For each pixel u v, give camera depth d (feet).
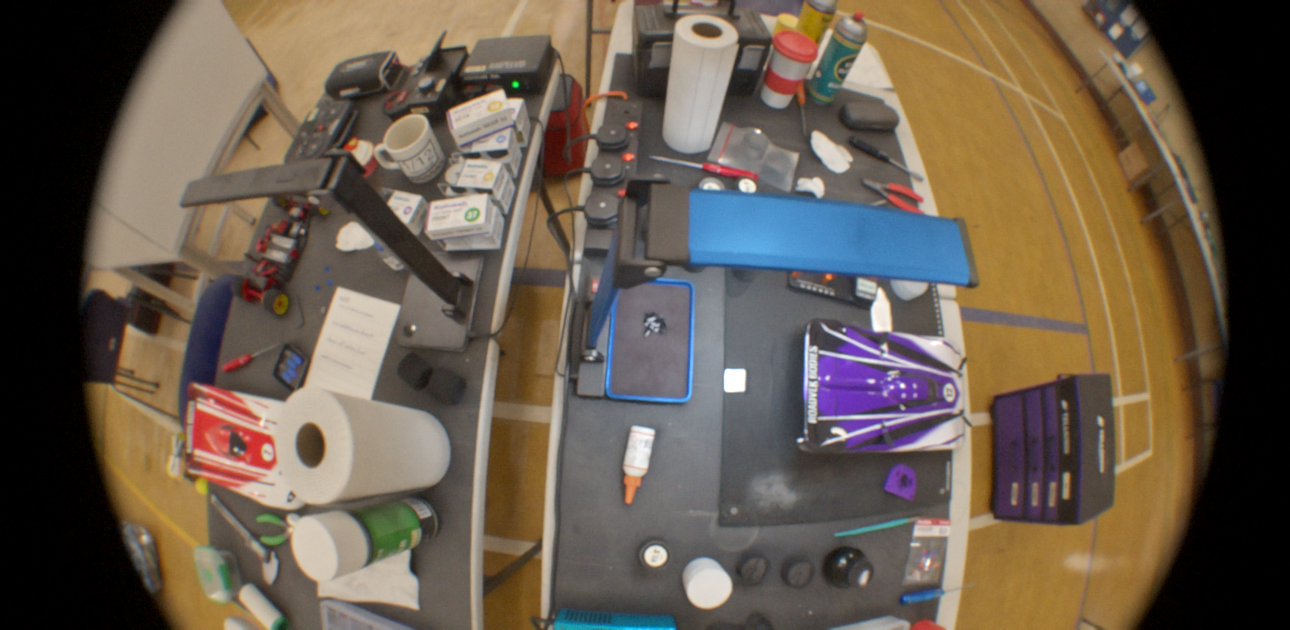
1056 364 4.645
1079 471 2.570
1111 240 5.851
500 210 2.001
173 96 1.186
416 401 1.693
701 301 1.923
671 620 1.408
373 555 0.987
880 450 1.582
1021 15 9.976
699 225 0.854
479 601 1.509
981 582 3.610
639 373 1.786
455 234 1.759
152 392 3.334
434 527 1.460
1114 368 4.748
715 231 0.849
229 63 1.669
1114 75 7.019
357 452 0.953
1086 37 7.775
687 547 1.590
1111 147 7.564
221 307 1.745
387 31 5.937
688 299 1.901
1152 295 5.616
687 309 1.887
